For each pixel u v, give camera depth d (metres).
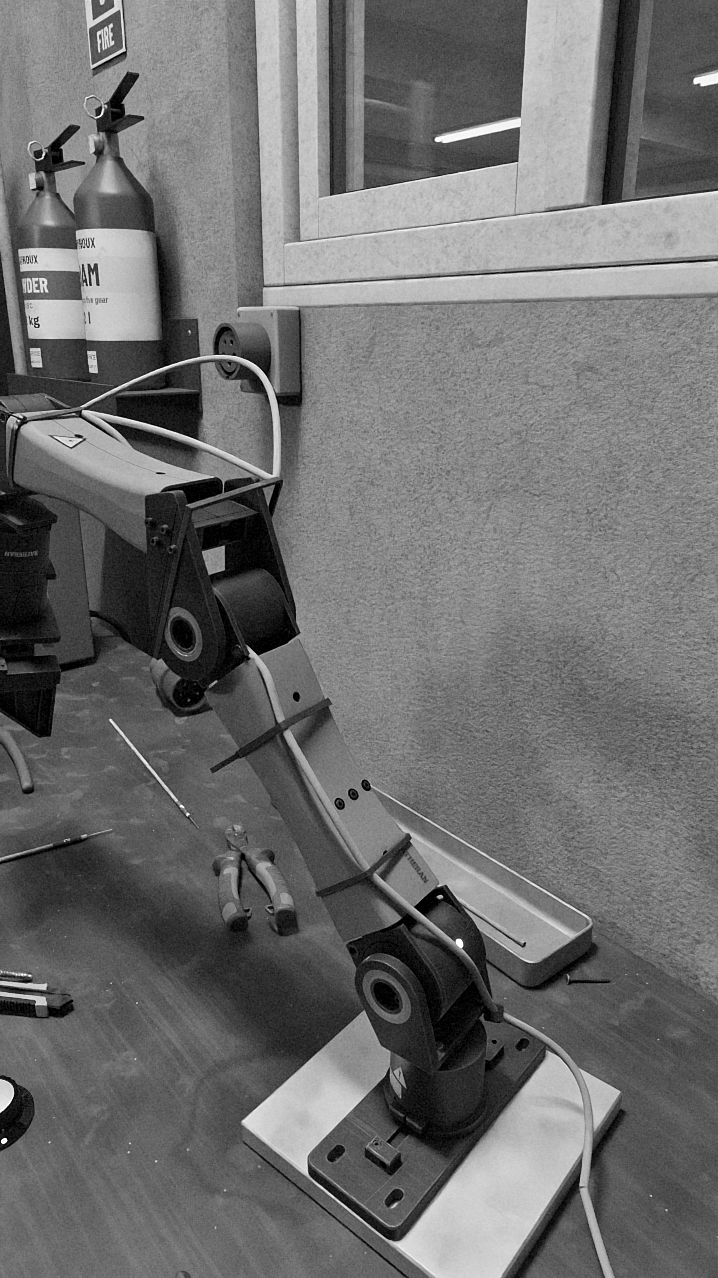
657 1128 0.603
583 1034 0.683
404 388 0.937
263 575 0.593
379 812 0.582
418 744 1.049
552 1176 0.549
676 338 0.685
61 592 1.357
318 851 0.558
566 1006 0.711
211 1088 0.634
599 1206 0.549
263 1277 0.508
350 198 1.026
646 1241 0.528
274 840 0.940
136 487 0.569
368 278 1.003
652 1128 0.603
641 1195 0.556
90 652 1.415
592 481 0.774
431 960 0.533
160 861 0.903
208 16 1.069
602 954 0.770
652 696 0.773
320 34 1.017
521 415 0.821
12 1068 0.650
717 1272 0.511
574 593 0.816
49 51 1.421
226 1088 0.634
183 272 1.241
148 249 1.217
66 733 1.187
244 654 0.554
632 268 0.745
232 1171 0.571
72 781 1.061
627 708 0.797
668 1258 0.518
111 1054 0.663
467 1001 0.585
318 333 1.032
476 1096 0.568
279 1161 0.566
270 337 1.045
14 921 0.811
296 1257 0.518
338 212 1.048
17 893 0.851
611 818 0.839
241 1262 0.516
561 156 0.775
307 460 1.103
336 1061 0.634
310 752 0.569
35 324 1.403
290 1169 0.560
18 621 0.741
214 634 0.545
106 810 0.998
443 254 0.906
